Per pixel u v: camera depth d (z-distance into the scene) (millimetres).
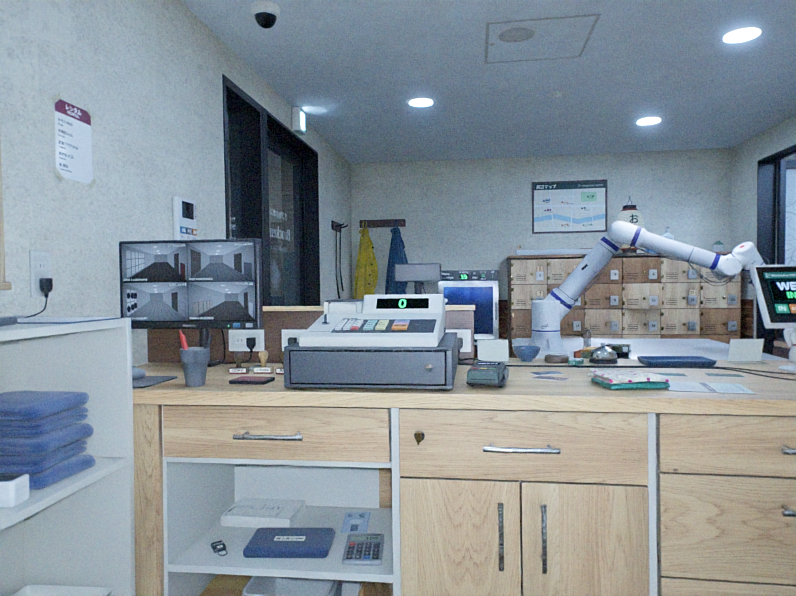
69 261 1640
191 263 1775
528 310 4811
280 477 1873
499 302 5195
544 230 5133
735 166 4862
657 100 3607
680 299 4655
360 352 1404
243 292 1755
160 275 1789
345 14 2402
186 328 1785
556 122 4061
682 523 1303
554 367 1755
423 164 5265
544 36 2639
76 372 1421
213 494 1743
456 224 5240
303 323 1905
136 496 1474
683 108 3786
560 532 1338
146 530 1473
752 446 1279
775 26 2594
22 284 1473
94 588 1403
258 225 3105
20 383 1438
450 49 2771
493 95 3456
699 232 4975
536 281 4797
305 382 1424
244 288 1755
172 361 1968
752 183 4570
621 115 3918
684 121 4095
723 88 3408
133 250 1798
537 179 5137
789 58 2972
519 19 2469
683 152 4975
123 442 1410
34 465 1192
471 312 1832
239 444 1433
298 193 4156
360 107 3658
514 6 2353
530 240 5159
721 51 2859
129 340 1411
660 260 4682
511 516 1351
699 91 3453
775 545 1279
